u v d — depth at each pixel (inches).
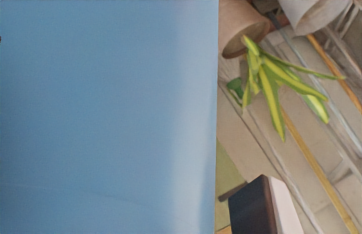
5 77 3.88
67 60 3.93
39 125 3.65
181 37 4.34
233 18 90.21
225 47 93.33
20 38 4.06
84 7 4.19
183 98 4.08
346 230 100.05
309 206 96.94
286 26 117.60
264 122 107.56
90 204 3.32
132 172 3.53
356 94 112.73
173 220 3.49
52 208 3.30
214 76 4.85
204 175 4.04
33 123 3.66
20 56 3.97
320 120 98.00
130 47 4.04
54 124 3.65
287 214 4.56
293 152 105.55
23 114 3.70
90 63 3.91
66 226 3.24
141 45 4.08
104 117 3.69
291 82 86.51
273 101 93.20
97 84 3.82
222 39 90.72
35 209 3.30
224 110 107.67
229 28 90.04
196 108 4.17
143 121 3.76
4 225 3.25
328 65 100.18
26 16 4.18
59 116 3.68
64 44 4.01
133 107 3.78
